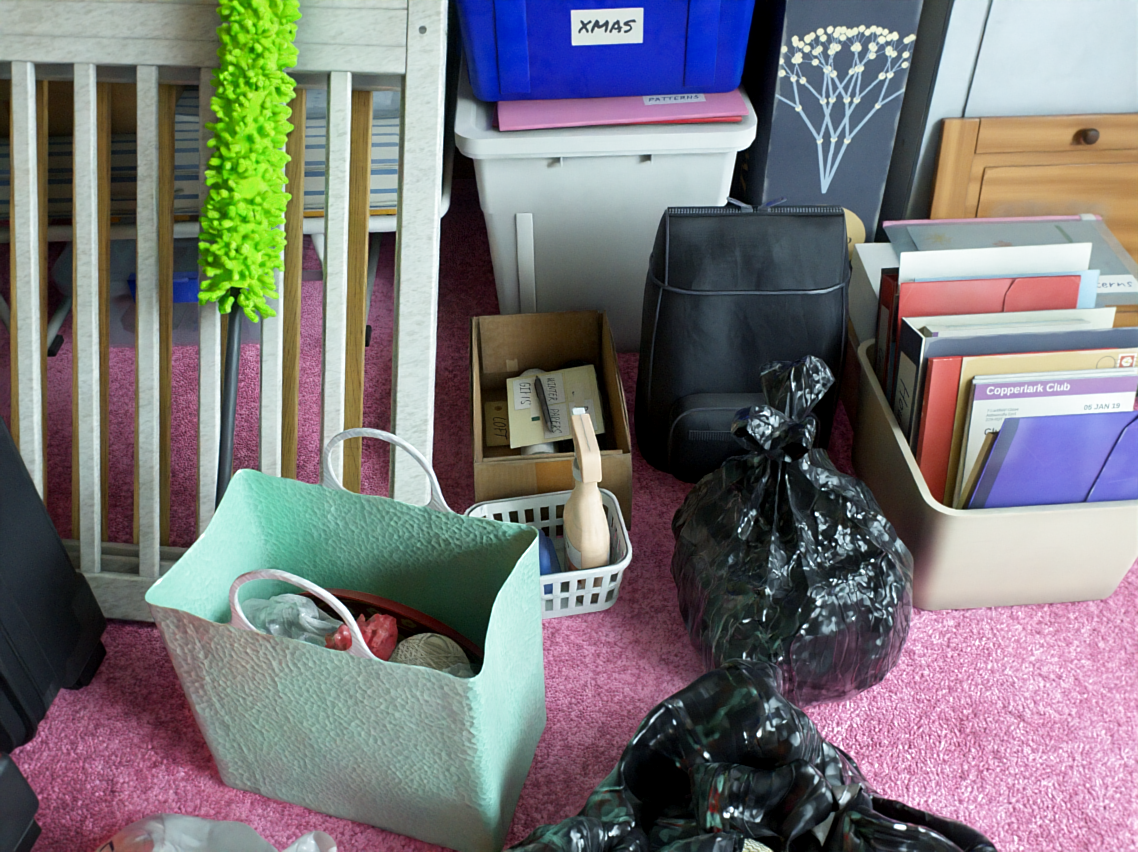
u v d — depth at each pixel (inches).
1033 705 51.11
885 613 47.47
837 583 47.35
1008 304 55.40
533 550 41.87
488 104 62.89
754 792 39.11
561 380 66.19
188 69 53.85
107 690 52.55
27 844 45.05
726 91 61.59
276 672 39.98
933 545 51.76
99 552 55.27
